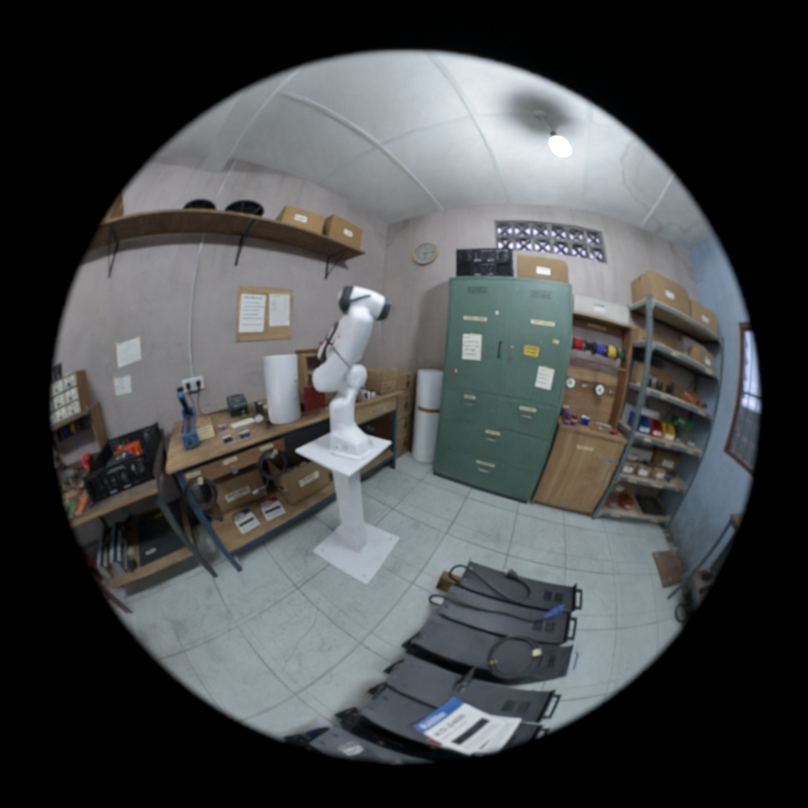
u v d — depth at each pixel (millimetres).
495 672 190
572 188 661
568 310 1088
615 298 1058
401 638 579
